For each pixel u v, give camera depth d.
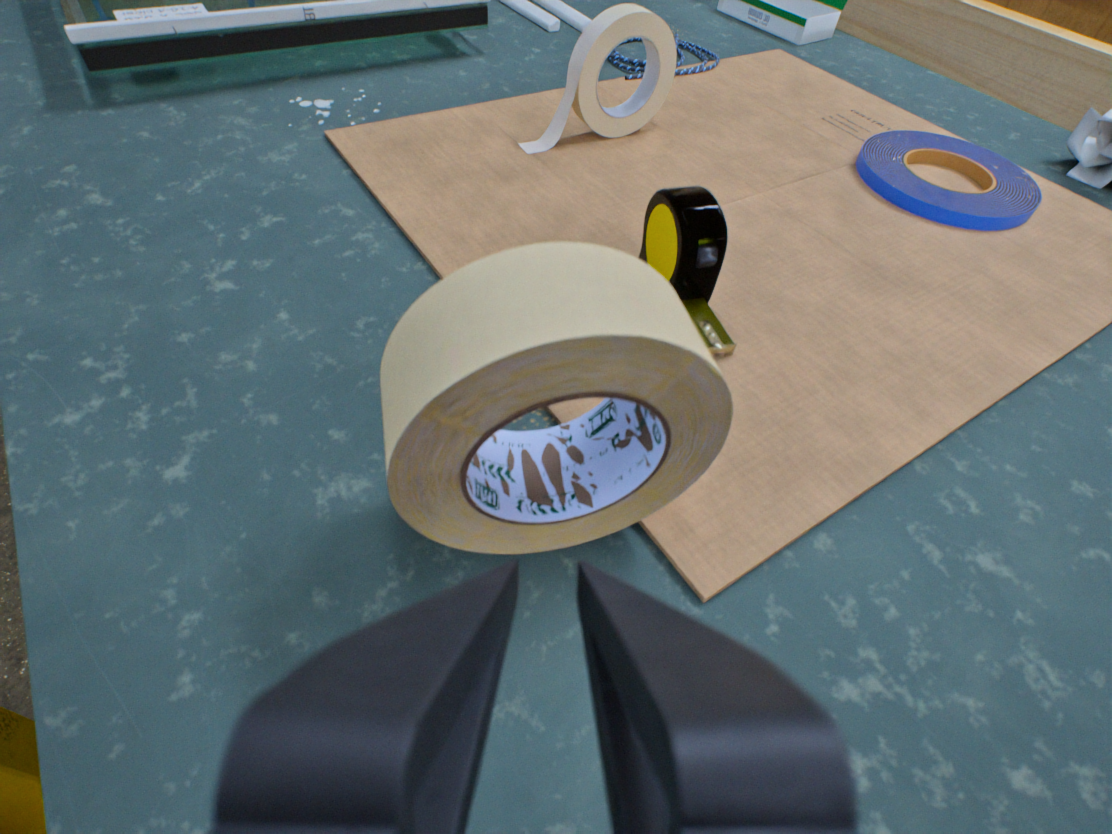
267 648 0.237
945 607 0.273
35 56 0.558
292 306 0.366
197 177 0.449
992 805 0.223
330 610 0.249
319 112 0.533
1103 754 0.238
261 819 0.062
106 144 0.469
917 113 0.648
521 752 0.221
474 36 0.685
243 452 0.295
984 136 0.623
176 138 0.484
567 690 0.236
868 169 0.517
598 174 0.493
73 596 0.244
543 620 0.253
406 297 0.381
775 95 0.634
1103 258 0.474
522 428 0.320
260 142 0.491
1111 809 0.225
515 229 0.431
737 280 0.414
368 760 0.063
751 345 0.371
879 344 0.382
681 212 0.346
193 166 0.459
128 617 0.240
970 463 0.330
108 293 0.360
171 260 0.385
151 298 0.361
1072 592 0.284
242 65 0.583
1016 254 0.467
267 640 0.239
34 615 0.238
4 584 1.089
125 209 0.416
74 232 0.395
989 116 0.660
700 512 0.289
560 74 0.635
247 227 0.414
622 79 0.627
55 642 0.232
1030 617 0.273
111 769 0.207
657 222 0.374
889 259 0.447
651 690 0.075
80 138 0.471
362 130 0.508
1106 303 0.434
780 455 0.316
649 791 0.097
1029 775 0.230
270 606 0.248
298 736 0.064
